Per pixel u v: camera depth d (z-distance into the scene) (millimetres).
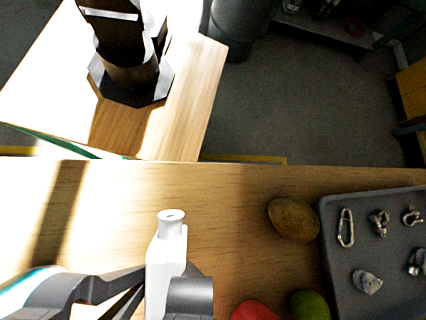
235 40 1193
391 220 362
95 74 364
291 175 319
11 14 1028
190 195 261
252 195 289
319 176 337
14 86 327
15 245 196
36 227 204
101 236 220
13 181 207
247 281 259
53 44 361
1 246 192
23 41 1016
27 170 213
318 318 221
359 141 1646
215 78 455
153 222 240
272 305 262
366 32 1749
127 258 223
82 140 340
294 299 250
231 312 244
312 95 1594
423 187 366
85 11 250
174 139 391
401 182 402
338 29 1620
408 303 317
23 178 210
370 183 372
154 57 346
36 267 185
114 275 89
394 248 349
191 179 266
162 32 398
